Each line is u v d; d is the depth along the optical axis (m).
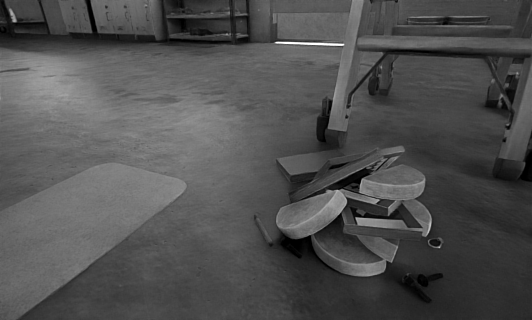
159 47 3.310
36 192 0.703
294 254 0.510
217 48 3.121
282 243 0.522
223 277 0.470
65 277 0.473
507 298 0.425
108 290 0.452
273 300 0.431
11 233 0.569
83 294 0.447
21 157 0.875
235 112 1.210
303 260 0.498
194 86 1.628
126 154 0.879
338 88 0.819
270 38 3.471
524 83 0.644
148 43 3.720
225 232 0.565
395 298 0.429
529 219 0.577
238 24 3.604
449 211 0.605
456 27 1.056
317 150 0.876
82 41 4.132
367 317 0.404
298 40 3.319
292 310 0.416
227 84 1.654
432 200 0.641
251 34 3.570
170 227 0.581
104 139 0.985
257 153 0.867
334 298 0.432
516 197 0.643
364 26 0.836
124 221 0.595
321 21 3.125
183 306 0.425
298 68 2.029
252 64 2.210
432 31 1.131
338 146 0.854
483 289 0.439
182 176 0.757
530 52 0.645
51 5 5.220
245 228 0.574
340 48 2.903
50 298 0.442
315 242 0.499
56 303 0.434
